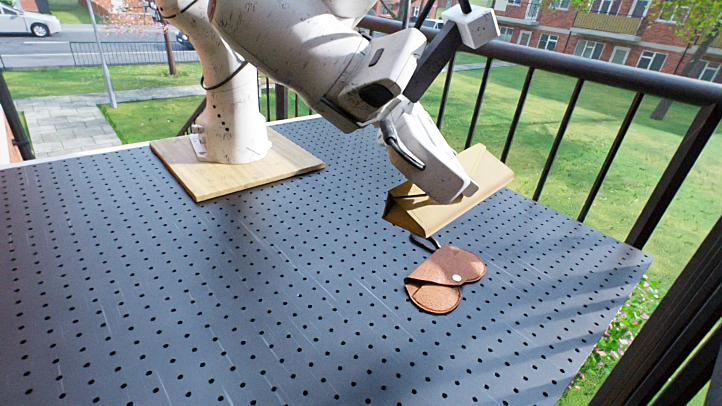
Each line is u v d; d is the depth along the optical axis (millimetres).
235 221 678
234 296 524
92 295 498
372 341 480
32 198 675
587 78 776
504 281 610
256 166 847
